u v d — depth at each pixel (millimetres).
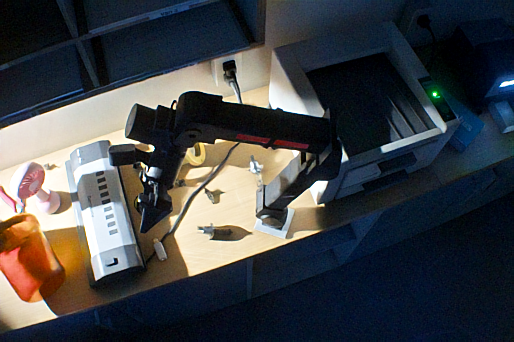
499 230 1966
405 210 1363
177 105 716
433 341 1754
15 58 540
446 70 1370
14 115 629
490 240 1945
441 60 1388
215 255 1112
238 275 1321
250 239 1130
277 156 1230
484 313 1797
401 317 1804
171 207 762
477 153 1237
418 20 1196
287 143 743
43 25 565
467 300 1826
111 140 1254
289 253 1482
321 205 1169
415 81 1065
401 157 1032
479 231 1966
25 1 589
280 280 1784
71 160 1164
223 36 686
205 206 1168
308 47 1098
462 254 1919
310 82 1119
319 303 1837
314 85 1113
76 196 1147
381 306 1827
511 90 1237
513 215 1998
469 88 1282
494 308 1805
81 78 657
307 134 730
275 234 1126
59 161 1225
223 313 1821
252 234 1135
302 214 1158
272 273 1796
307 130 733
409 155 1035
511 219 1989
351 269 1899
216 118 695
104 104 1143
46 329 1171
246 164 1220
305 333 1783
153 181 771
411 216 1481
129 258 1035
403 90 1098
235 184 1195
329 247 1490
